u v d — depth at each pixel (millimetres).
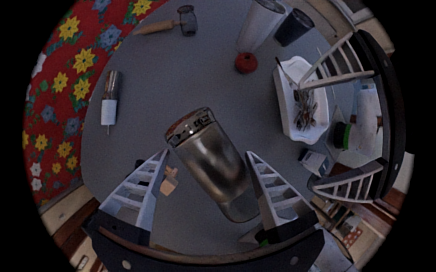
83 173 303
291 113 332
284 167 371
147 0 139
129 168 326
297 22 149
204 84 309
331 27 292
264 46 300
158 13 235
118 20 129
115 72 226
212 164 83
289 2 371
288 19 165
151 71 287
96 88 261
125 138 310
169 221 373
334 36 368
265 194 68
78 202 273
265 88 324
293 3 354
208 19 268
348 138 275
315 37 295
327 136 362
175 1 226
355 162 301
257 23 153
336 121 359
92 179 315
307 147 369
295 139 295
